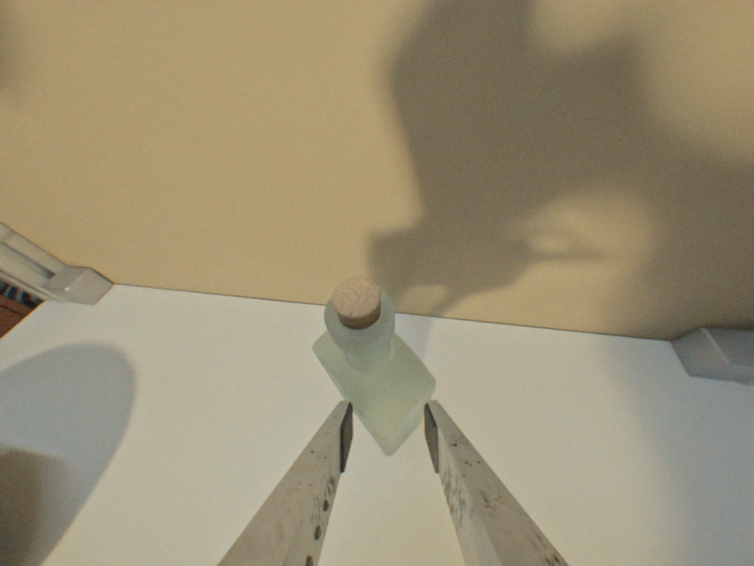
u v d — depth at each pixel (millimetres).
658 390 234
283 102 142
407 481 203
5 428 245
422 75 123
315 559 75
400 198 179
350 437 135
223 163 178
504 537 58
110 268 324
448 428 112
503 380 247
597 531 180
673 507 185
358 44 118
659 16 98
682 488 192
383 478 205
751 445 205
